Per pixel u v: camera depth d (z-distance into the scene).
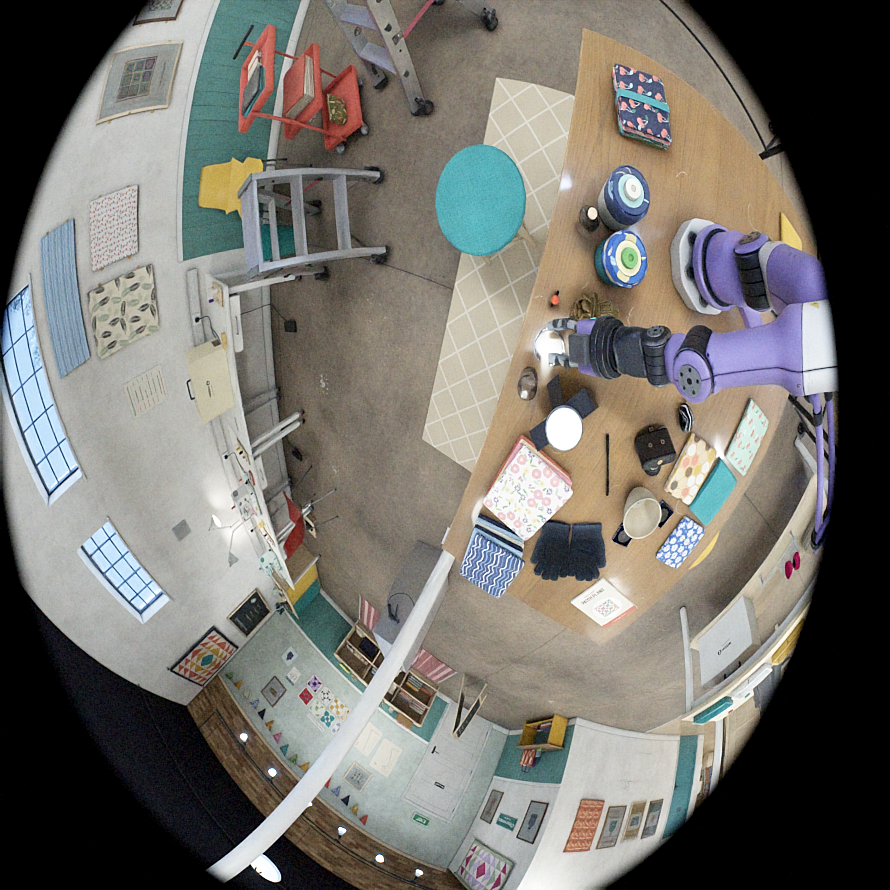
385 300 1.545
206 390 1.518
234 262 1.758
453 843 1.354
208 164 1.112
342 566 3.539
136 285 0.952
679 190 0.206
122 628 0.944
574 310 0.370
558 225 0.380
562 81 0.592
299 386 2.441
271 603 3.980
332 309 1.824
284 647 3.718
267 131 1.397
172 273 1.242
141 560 1.362
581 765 1.389
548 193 0.869
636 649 1.242
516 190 0.595
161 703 1.197
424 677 3.793
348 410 2.106
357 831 1.413
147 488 1.435
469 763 2.712
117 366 0.970
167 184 0.880
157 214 0.915
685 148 0.156
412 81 0.774
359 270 1.572
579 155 0.304
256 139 1.356
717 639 0.449
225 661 2.861
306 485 3.177
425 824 1.683
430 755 2.814
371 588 3.239
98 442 0.862
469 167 0.635
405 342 1.572
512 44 0.603
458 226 0.728
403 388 1.703
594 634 0.615
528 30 0.520
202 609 2.316
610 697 1.557
